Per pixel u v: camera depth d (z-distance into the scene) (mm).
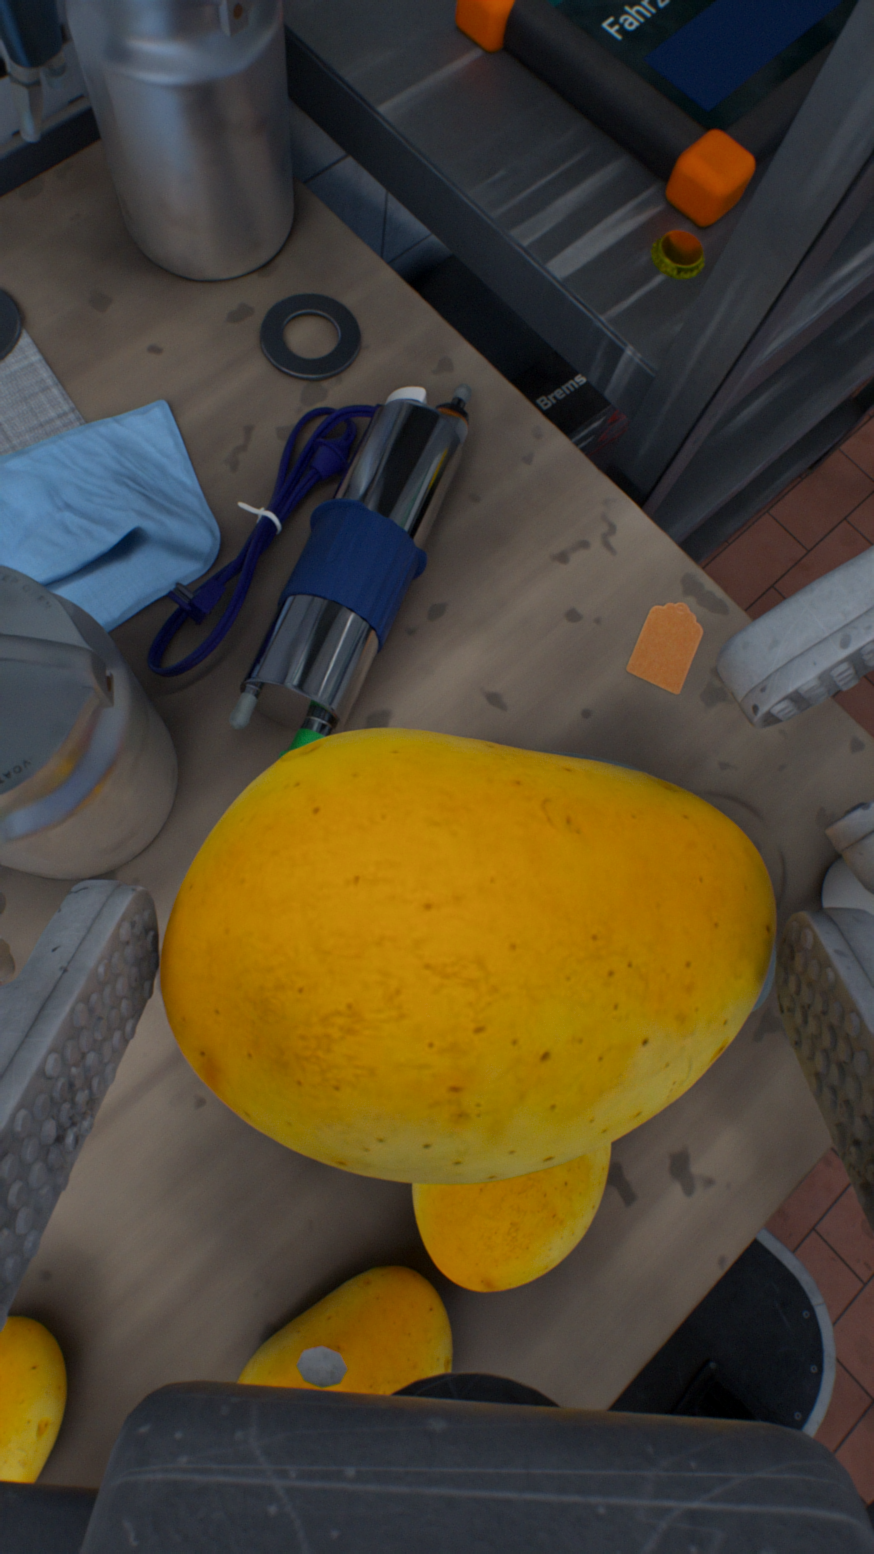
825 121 331
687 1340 972
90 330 486
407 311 505
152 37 375
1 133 481
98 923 124
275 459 475
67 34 465
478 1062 112
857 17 301
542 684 454
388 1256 382
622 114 502
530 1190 333
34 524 443
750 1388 965
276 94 420
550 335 530
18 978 114
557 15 507
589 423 808
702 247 501
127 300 493
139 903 133
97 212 506
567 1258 388
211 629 448
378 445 424
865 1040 106
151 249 485
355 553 400
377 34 530
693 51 506
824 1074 117
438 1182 127
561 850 121
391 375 494
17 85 370
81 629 309
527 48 516
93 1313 368
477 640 458
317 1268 379
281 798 127
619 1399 952
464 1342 376
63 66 379
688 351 454
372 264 512
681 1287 388
